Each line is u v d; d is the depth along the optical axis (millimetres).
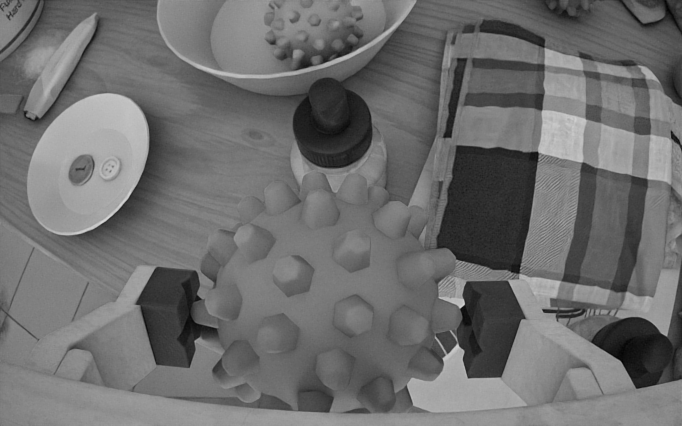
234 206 278
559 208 232
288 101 303
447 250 104
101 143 299
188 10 307
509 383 98
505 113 251
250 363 87
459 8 325
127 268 267
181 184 286
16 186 298
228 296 90
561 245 231
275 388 90
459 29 306
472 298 104
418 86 300
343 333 85
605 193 231
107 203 281
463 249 237
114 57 335
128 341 89
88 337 79
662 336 144
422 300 95
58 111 320
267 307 87
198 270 264
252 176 284
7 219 288
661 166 222
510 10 322
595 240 229
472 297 104
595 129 236
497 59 278
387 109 295
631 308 226
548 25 316
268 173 284
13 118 325
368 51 260
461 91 271
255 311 88
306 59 276
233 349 88
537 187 236
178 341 96
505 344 96
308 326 85
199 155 293
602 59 283
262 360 88
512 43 283
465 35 300
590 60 275
